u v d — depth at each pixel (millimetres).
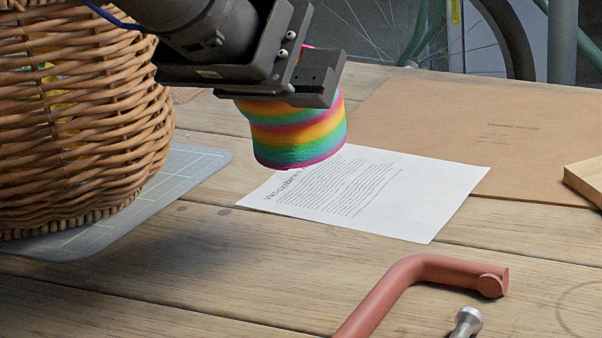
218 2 443
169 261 598
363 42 3763
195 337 515
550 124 869
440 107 908
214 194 701
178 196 693
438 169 752
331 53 503
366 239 637
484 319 542
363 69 1041
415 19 4191
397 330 528
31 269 583
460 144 811
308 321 535
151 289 564
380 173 741
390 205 691
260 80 473
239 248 619
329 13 4256
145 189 701
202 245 621
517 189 719
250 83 474
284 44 483
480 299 564
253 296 560
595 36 3980
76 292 558
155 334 517
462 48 2404
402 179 731
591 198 697
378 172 743
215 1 441
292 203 689
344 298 560
